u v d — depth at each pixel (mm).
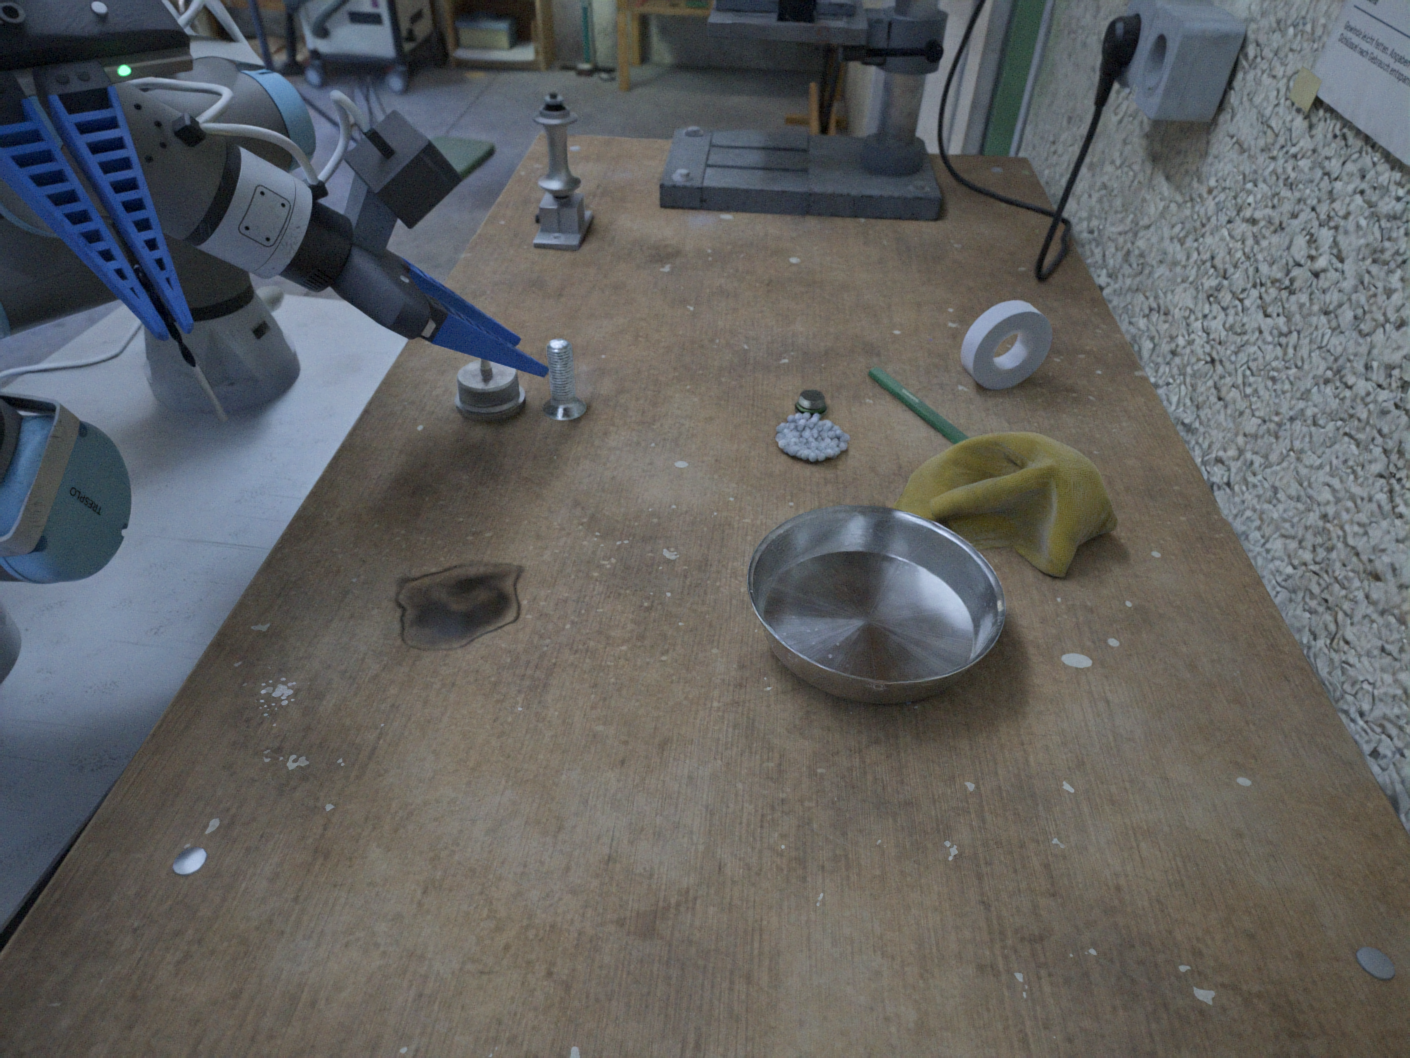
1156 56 778
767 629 519
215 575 693
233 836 461
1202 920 442
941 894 447
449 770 492
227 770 489
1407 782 503
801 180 1086
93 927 426
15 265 689
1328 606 579
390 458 700
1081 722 528
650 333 858
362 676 539
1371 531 538
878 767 501
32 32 392
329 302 1023
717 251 999
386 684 535
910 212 1069
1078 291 946
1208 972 424
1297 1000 416
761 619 524
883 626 564
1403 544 513
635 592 598
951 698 538
